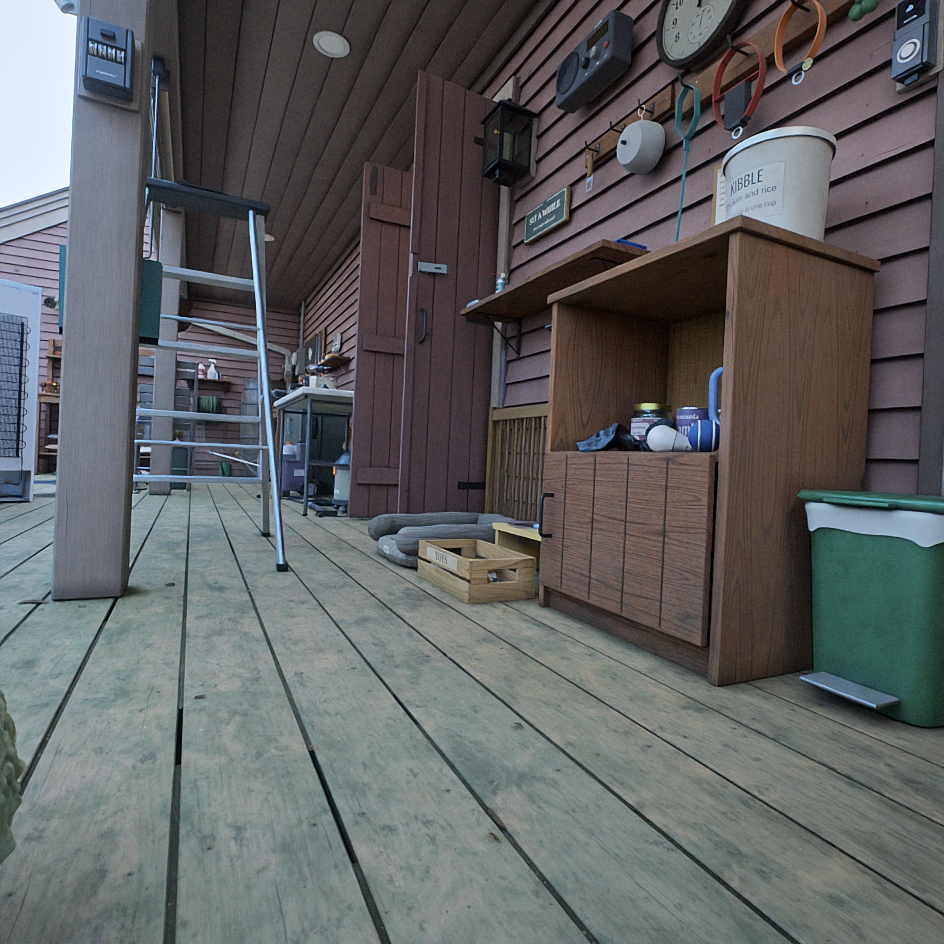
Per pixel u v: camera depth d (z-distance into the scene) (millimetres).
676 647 1078
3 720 354
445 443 2509
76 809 571
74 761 657
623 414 1548
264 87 3017
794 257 1027
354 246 5083
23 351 3308
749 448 987
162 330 4211
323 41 2657
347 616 1292
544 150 2324
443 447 2505
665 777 679
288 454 4623
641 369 1572
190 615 1246
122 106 1323
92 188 1310
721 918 471
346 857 521
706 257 1095
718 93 1475
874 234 1178
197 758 675
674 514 1044
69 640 1053
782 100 1376
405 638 1154
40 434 6547
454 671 987
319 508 3452
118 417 1345
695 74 1630
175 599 1369
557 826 579
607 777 673
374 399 3223
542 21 2399
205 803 590
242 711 801
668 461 1062
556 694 908
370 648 1085
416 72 2847
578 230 2090
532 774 673
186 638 1098
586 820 591
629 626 1193
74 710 781
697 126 1604
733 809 621
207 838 538
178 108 2944
